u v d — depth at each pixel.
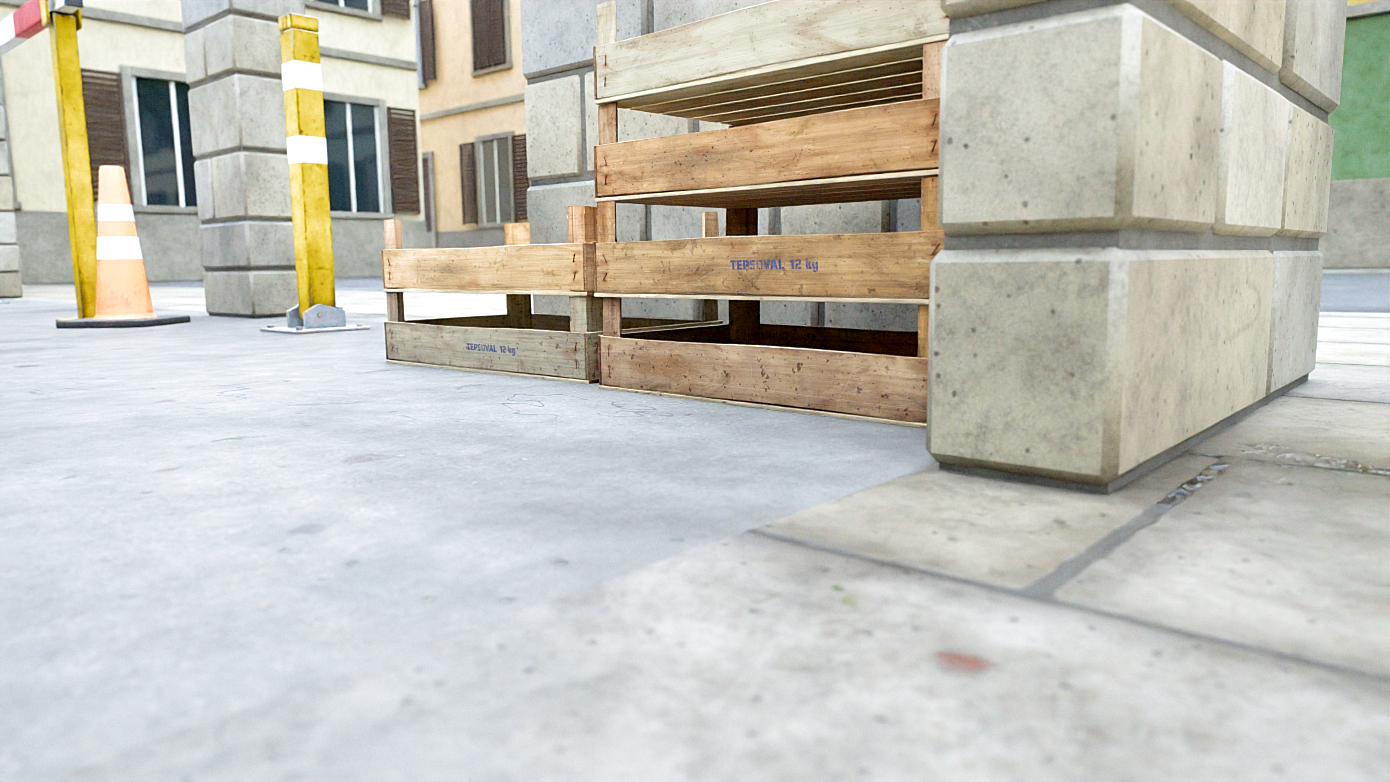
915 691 0.353
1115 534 0.549
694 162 1.066
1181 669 0.369
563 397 1.144
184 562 0.521
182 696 0.358
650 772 0.300
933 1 0.852
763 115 1.277
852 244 0.930
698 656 0.388
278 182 3.021
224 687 0.365
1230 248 0.844
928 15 0.856
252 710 0.346
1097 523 0.573
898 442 0.834
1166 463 0.735
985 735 0.320
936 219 0.873
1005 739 0.317
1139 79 0.599
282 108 3.012
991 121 0.657
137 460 0.801
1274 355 1.000
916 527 0.569
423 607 0.447
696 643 0.401
